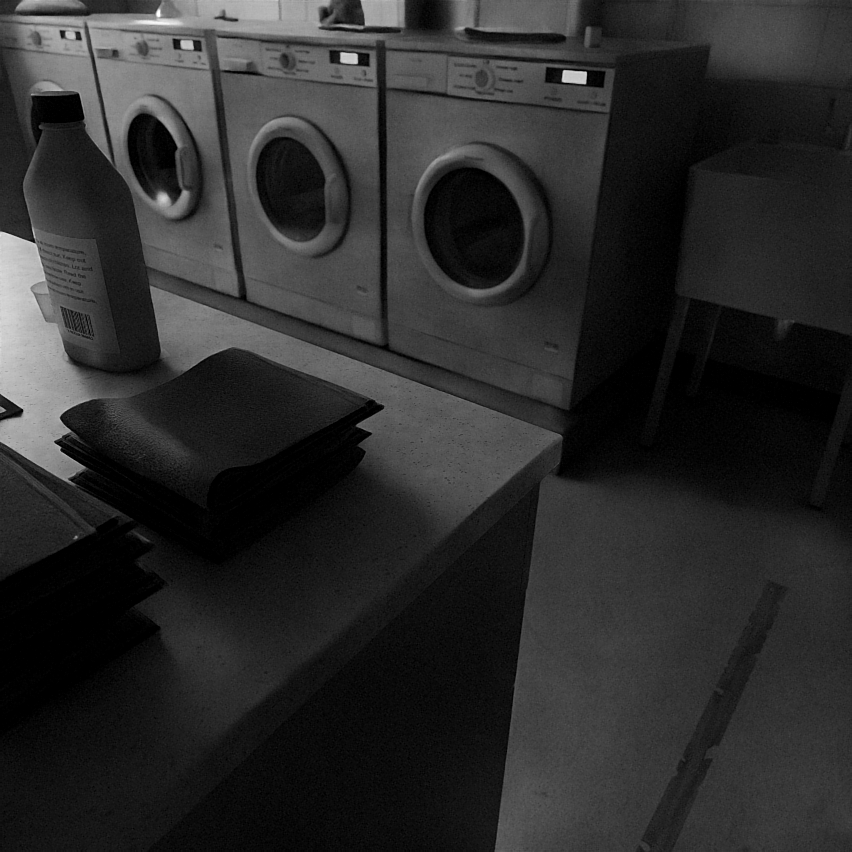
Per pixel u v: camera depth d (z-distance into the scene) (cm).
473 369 230.3
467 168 197.7
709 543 190.9
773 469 221.2
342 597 47.1
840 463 224.6
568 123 179.4
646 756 137.2
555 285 200.0
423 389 71.8
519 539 65.3
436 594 54.8
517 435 64.6
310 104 226.2
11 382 71.7
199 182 272.0
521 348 215.5
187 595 47.0
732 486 213.2
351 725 50.3
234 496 47.7
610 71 168.0
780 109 219.1
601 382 229.7
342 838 55.2
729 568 182.6
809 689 151.1
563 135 181.4
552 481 213.9
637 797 130.2
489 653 68.6
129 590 40.2
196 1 338.3
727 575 180.4
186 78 255.1
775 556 186.8
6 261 102.8
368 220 231.2
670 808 128.4
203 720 39.0
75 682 40.1
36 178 65.5
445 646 59.4
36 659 37.8
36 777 36.1
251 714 39.6
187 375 61.7
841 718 145.1
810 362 243.4
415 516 54.5
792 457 227.1
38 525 38.7
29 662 37.6
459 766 72.2
